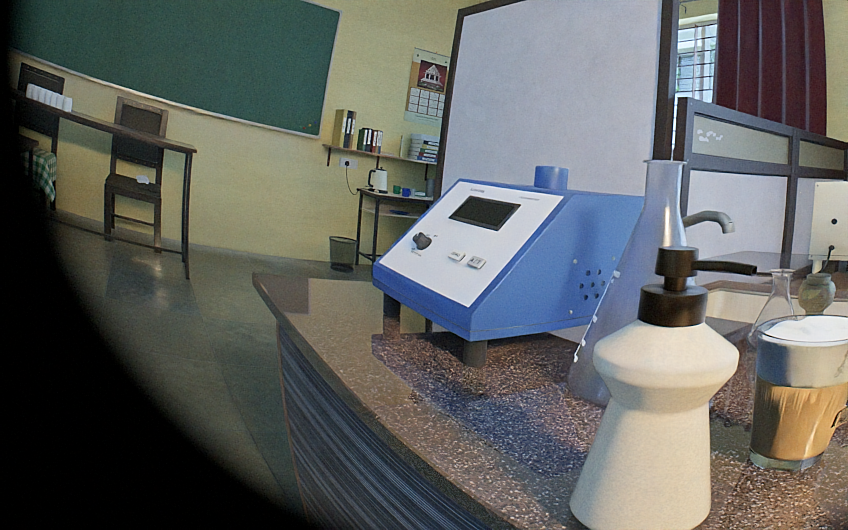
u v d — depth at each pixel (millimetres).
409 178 4787
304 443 425
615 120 1984
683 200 1740
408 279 496
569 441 277
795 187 2483
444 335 495
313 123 4144
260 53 3857
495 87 2541
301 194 3950
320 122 4193
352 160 4340
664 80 1860
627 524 150
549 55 2335
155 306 1615
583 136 2071
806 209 2630
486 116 2531
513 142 2346
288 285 538
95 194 2470
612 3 2159
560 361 459
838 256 984
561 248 501
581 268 516
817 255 1019
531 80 2372
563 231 506
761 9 3991
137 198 2437
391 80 4813
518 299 451
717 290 969
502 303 437
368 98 4606
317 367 345
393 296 504
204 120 3397
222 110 3524
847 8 3623
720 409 337
